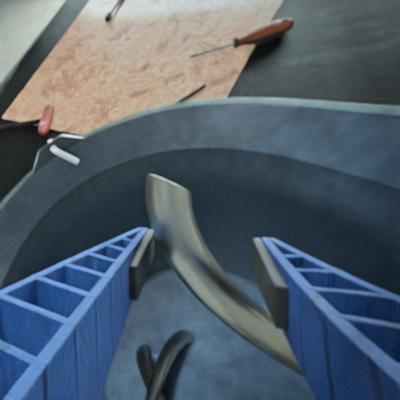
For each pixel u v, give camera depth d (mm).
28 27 2943
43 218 297
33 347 50
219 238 345
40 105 727
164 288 407
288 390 322
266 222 291
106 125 274
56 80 753
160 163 289
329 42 516
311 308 54
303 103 213
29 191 283
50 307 61
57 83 745
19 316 51
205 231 345
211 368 348
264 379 330
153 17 729
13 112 755
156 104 586
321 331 51
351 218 232
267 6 604
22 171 637
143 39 702
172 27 683
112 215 335
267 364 334
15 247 285
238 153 255
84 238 338
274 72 524
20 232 286
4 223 276
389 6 513
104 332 59
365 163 207
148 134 272
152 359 373
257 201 280
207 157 271
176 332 360
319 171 226
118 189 313
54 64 792
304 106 211
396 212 212
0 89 836
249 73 543
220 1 664
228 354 349
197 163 279
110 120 612
